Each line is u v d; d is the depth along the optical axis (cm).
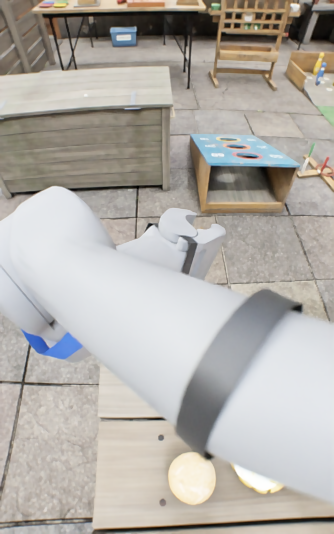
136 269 8.8
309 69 308.9
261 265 146.1
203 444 5.4
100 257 10.2
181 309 6.7
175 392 5.8
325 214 169.2
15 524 83.7
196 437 5.5
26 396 107.3
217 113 244.5
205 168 146.9
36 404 105.6
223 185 177.5
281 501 31.8
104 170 165.0
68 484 89.7
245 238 156.8
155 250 28.1
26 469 91.9
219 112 245.8
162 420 37.9
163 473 33.8
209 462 31.9
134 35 363.3
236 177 182.6
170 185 182.8
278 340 5.2
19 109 132.1
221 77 300.2
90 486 89.5
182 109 249.1
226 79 296.9
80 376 113.0
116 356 7.4
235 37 411.5
